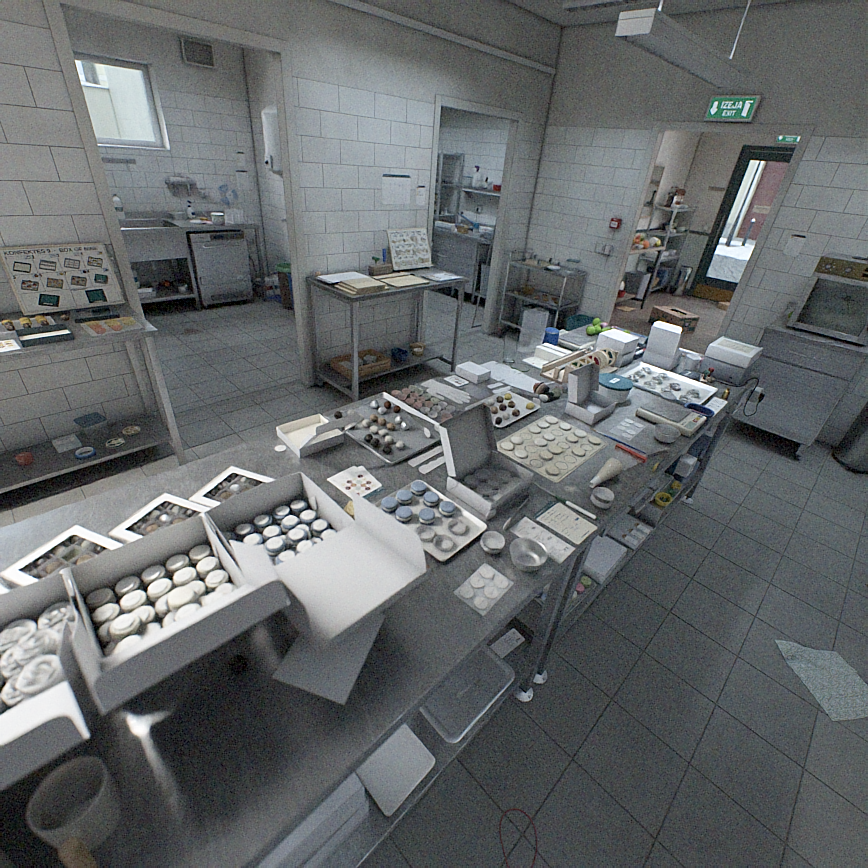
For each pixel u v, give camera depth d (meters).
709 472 3.194
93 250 2.391
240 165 5.377
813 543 2.643
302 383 3.835
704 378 2.237
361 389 3.840
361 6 2.815
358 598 0.860
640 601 2.182
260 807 0.685
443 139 6.404
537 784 1.504
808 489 3.119
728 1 3.150
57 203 2.242
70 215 2.295
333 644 0.755
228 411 3.358
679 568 2.387
